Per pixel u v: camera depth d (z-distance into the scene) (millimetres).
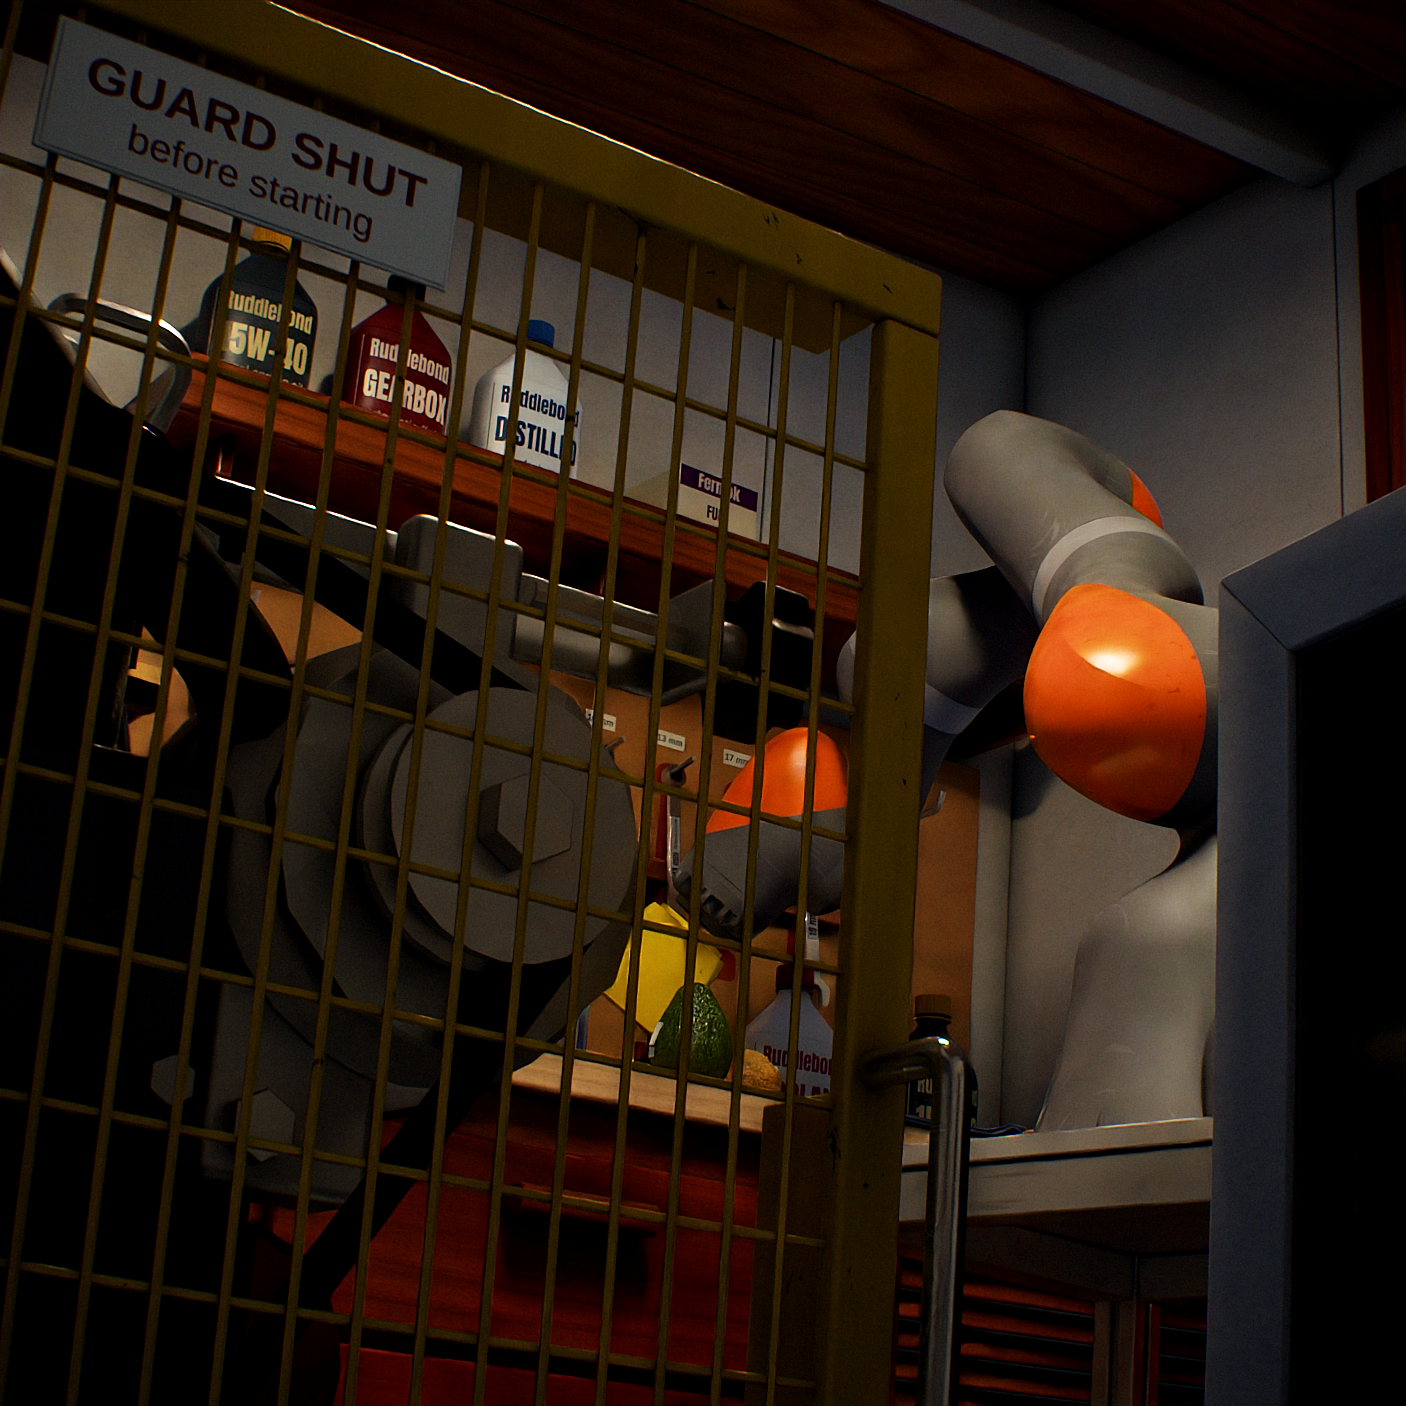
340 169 655
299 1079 698
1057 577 2171
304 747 695
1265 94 2837
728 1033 2193
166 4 640
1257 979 901
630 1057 647
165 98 630
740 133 2962
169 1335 652
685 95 2887
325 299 2734
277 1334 627
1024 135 2945
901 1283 2182
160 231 2639
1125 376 3132
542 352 687
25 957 652
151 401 2463
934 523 3148
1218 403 2978
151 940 673
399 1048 709
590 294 2935
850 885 699
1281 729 920
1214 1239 889
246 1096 586
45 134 609
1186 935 1879
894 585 729
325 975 605
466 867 633
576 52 2807
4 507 706
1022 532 2246
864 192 3083
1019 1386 2229
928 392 755
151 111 627
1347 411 2797
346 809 619
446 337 2810
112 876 671
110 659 715
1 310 666
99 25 667
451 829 684
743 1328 2081
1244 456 2919
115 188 623
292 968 697
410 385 2621
